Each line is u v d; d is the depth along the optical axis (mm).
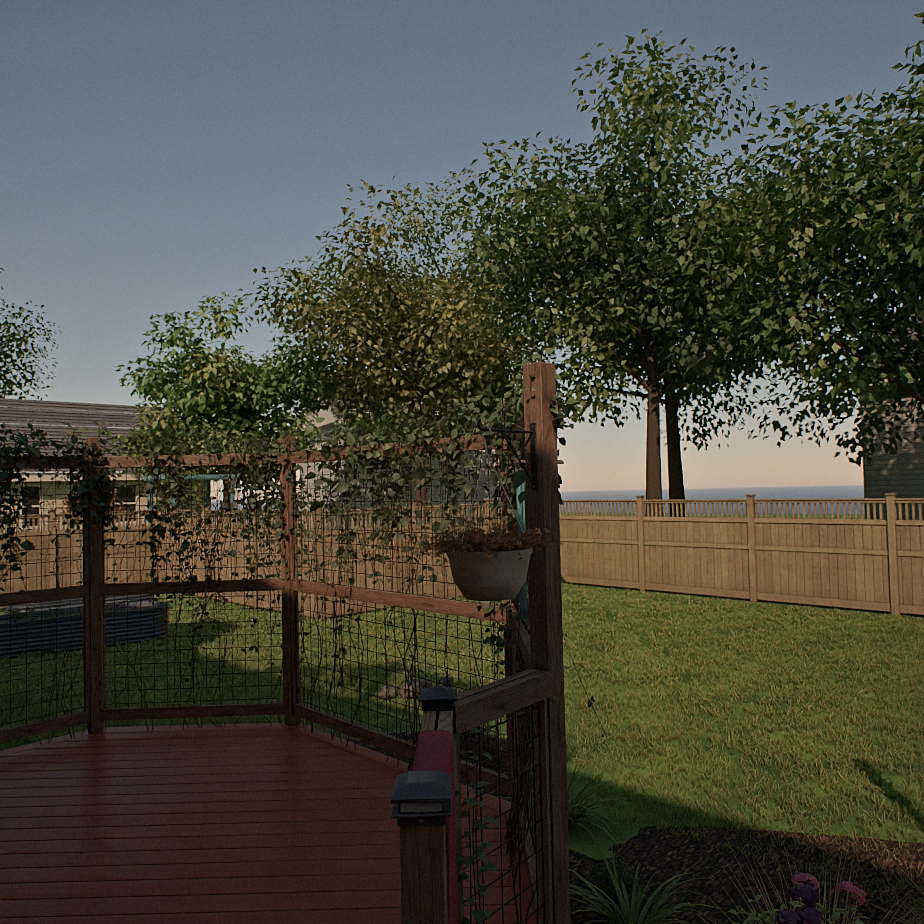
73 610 11604
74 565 15835
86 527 5728
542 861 2700
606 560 16017
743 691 7868
